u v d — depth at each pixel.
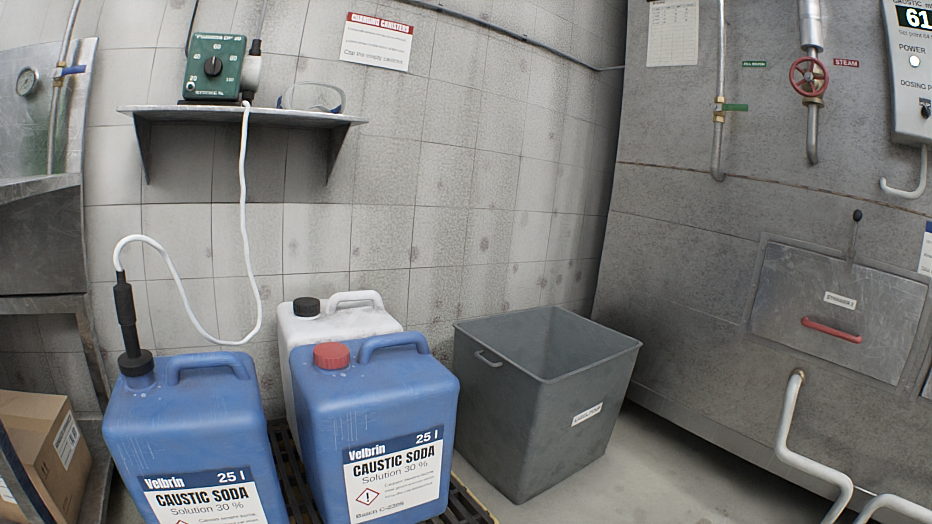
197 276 0.840
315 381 0.600
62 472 0.358
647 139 1.265
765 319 0.927
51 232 0.519
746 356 0.989
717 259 1.078
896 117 0.504
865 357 0.661
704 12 1.006
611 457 1.231
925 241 0.528
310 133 0.943
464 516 0.778
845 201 0.731
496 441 1.039
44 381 0.553
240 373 0.548
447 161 1.209
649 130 1.254
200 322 0.864
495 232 1.387
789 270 0.867
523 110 1.333
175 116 0.633
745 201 0.991
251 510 0.481
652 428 1.413
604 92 1.562
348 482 0.586
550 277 1.613
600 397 1.077
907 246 0.577
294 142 0.923
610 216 1.420
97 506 0.409
